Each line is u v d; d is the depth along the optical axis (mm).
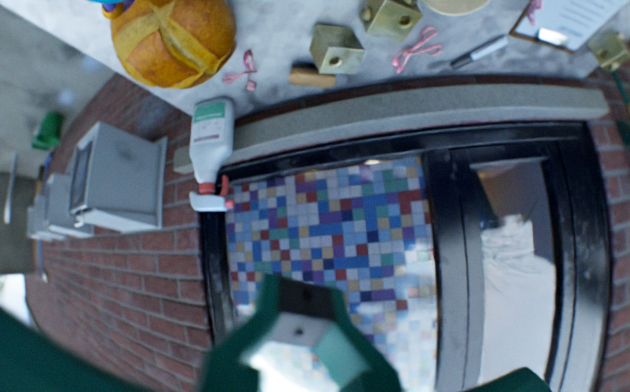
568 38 194
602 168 288
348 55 284
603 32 141
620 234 247
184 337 542
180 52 200
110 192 455
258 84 418
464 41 298
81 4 119
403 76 420
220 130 421
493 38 272
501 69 353
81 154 469
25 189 1675
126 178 511
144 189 575
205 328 525
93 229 779
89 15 141
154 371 573
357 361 53
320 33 269
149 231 629
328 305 66
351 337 57
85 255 801
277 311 57
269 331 53
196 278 549
